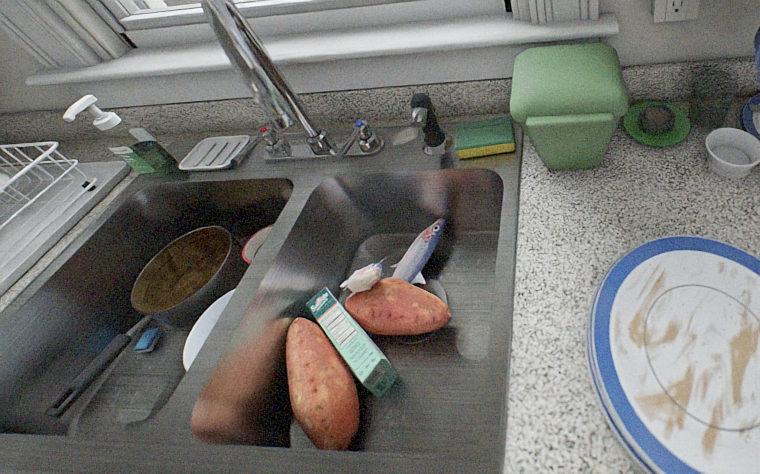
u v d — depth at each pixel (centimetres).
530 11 65.7
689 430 38.1
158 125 89.8
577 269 54.1
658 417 38.8
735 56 71.4
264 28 77.4
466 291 73.3
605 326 45.0
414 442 57.3
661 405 39.9
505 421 42.2
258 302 58.0
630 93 76.0
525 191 65.4
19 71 83.5
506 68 74.0
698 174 63.3
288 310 63.4
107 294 72.2
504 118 74.9
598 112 53.2
